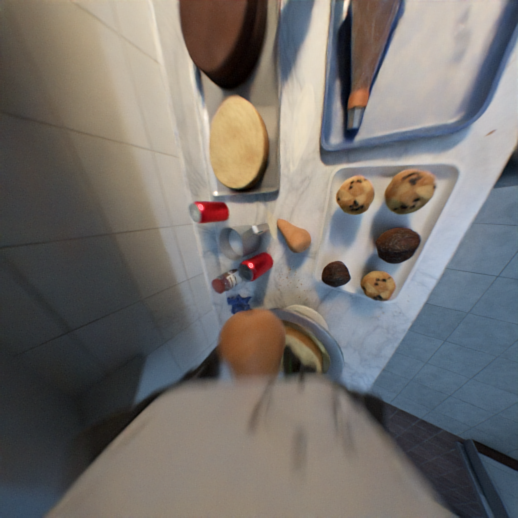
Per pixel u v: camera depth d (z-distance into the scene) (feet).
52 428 0.672
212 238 1.858
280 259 1.541
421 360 3.951
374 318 1.284
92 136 0.880
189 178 1.430
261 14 0.795
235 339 0.384
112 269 1.117
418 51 0.636
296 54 0.850
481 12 0.526
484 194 0.714
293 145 1.065
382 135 0.807
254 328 0.394
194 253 1.746
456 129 0.648
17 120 0.665
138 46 0.949
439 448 4.802
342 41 0.736
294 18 0.790
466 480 4.760
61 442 0.661
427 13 0.584
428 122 0.709
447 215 0.814
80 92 0.801
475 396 3.592
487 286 2.729
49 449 0.580
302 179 1.131
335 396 0.198
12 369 0.702
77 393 1.067
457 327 3.238
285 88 0.946
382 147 0.838
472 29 0.550
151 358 1.537
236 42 0.817
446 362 3.641
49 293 0.868
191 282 1.796
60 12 0.686
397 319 1.187
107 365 1.205
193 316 1.930
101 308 1.104
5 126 0.643
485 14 0.524
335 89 0.825
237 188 1.336
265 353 0.378
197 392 0.215
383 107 0.765
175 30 1.050
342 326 1.486
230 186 1.362
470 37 0.559
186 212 1.546
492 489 3.292
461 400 3.811
